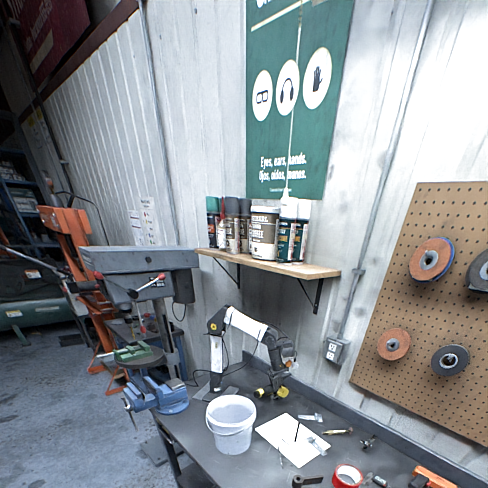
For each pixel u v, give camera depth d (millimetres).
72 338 3775
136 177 1681
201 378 1434
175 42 1031
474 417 814
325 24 681
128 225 2059
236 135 1014
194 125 1142
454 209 641
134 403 1009
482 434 819
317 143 817
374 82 662
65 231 1853
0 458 1987
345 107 727
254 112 921
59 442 2157
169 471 1990
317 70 736
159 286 1388
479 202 605
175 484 1899
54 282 3372
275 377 1123
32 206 3394
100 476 1913
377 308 886
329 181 841
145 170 1562
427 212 681
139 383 2425
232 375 1484
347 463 994
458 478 927
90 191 2319
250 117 939
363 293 921
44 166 2981
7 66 2899
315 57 726
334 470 962
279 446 1044
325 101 754
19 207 3323
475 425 822
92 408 2544
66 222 1833
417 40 565
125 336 1929
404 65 611
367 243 822
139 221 1895
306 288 1098
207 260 1504
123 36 1218
